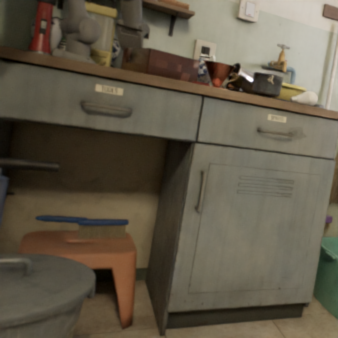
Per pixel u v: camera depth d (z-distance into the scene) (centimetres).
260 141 147.5
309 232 161.3
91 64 119.5
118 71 122.8
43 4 131.0
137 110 127.7
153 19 170.3
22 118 114.7
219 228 144.2
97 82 121.8
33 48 130.6
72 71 127.8
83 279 87.8
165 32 173.0
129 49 142.4
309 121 155.7
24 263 83.3
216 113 139.0
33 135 155.1
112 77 122.3
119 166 169.6
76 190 163.6
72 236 149.0
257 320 162.1
